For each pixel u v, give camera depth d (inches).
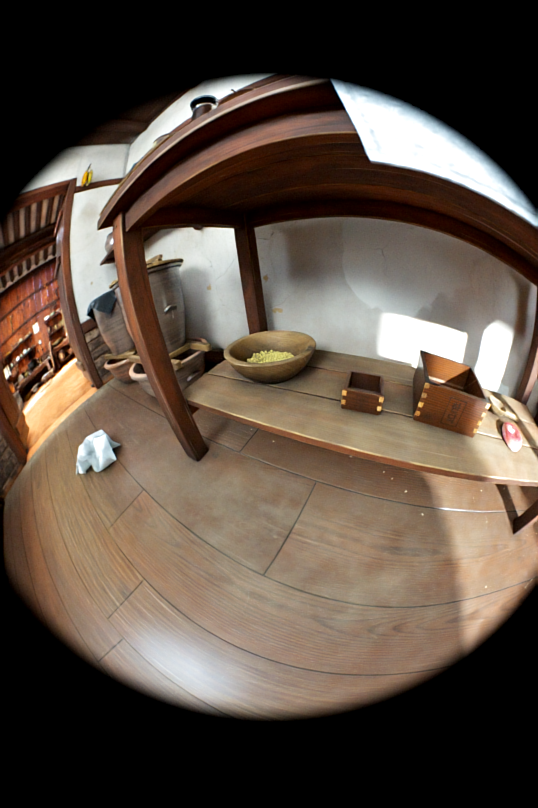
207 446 24.83
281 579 11.51
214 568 12.46
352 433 13.76
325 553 13.02
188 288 36.49
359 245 19.14
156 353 15.38
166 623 6.31
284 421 15.68
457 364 13.58
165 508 17.55
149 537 14.40
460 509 11.62
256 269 24.25
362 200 12.14
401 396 16.26
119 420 31.32
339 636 5.62
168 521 16.27
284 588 10.76
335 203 13.87
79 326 34.41
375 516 14.86
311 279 25.40
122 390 41.35
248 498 18.54
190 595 9.79
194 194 9.70
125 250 9.34
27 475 16.08
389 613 6.16
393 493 16.28
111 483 19.73
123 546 12.75
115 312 32.83
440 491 14.48
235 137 2.43
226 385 21.00
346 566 11.58
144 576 10.44
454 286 14.87
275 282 28.17
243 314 34.44
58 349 91.86
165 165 3.71
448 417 11.48
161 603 8.28
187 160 3.73
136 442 26.23
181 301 29.40
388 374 19.44
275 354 22.85
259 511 17.26
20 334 51.77
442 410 11.64
